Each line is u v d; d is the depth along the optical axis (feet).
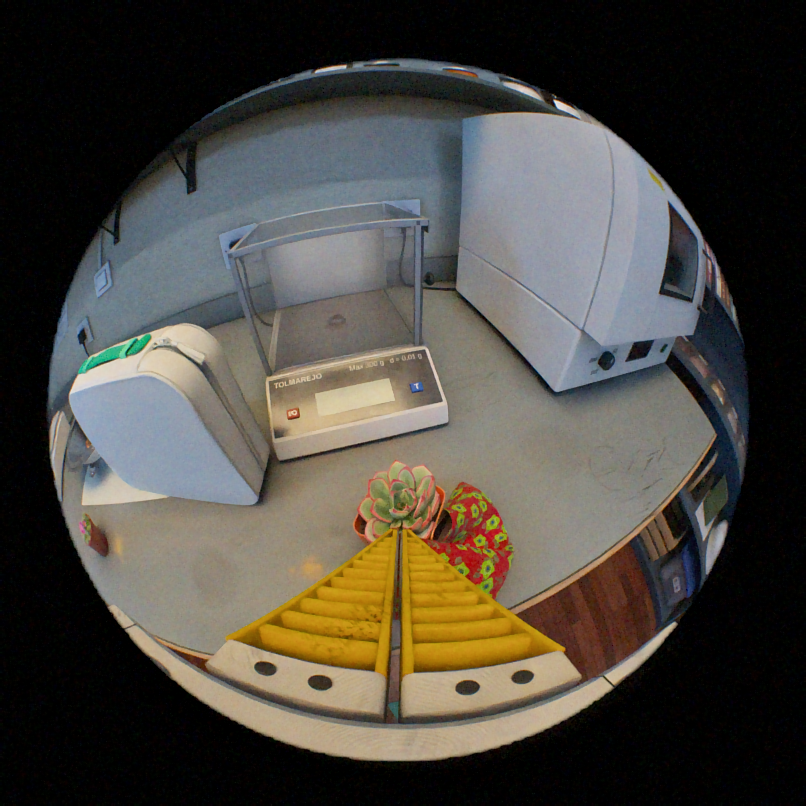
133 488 0.880
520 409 1.175
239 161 1.082
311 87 0.568
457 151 1.405
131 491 0.867
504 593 0.684
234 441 0.705
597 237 0.684
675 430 1.039
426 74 0.502
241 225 1.437
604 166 0.456
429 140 1.316
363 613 0.213
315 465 1.010
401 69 0.441
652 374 1.357
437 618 0.211
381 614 0.213
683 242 0.737
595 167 0.500
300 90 0.573
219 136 0.818
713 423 2.028
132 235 1.024
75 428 0.867
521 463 0.992
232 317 1.839
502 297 1.390
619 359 1.153
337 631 0.184
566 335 1.015
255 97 0.411
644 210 0.447
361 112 1.055
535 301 1.145
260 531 0.827
